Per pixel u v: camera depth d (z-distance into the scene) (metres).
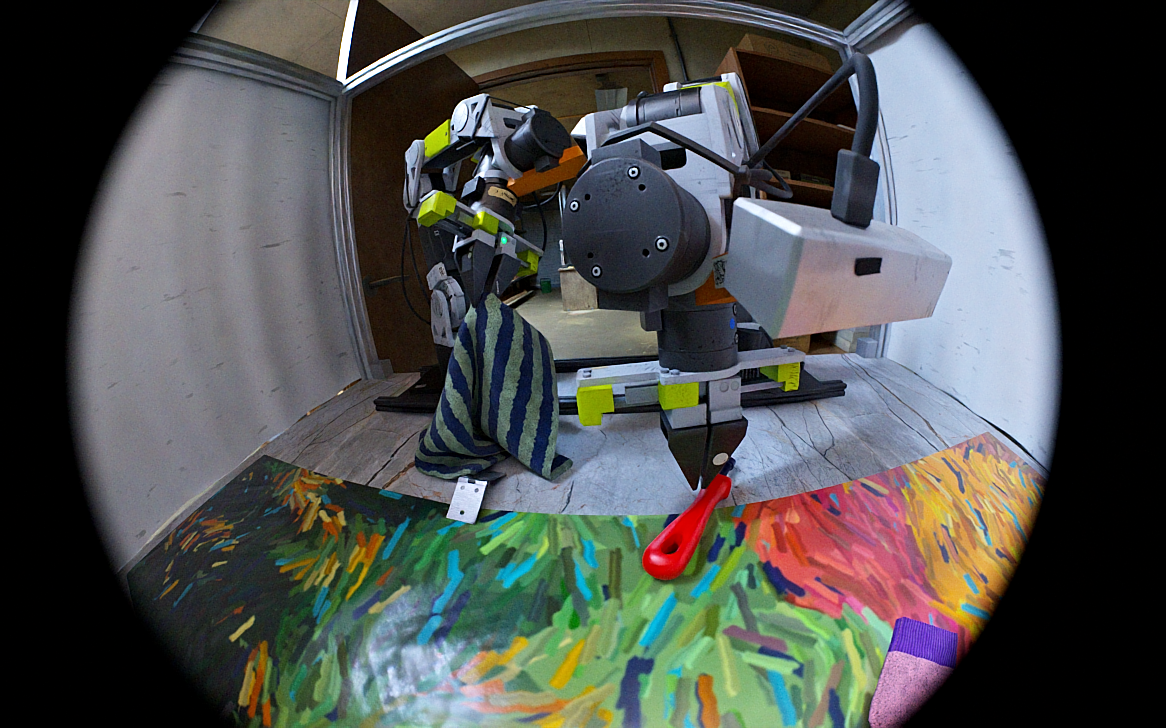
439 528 0.238
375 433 0.407
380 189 0.730
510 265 0.312
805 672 0.076
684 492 0.256
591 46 1.092
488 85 1.268
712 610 0.142
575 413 0.416
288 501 0.249
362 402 0.521
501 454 0.332
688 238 0.105
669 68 1.085
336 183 0.489
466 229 0.302
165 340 0.185
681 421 0.186
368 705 0.078
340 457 0.345
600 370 0.211
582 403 0.191
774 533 0.185
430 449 0.296
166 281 0.177
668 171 0.135
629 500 0.258
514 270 0.318
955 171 0.145
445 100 0.973
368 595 0.161
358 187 0.643
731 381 0.181
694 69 1.060
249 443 0.338
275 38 0.494
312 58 0.821
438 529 0.237
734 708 0.074
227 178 0.251
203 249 0.240
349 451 0.360
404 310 0.893
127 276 0.107
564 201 5.658
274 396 0.403
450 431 0.285
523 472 0.313
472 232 0.284
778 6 0.660
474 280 0.283
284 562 0.168
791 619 0.114
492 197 0.293
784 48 0.628
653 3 0.285
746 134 0.232
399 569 0.191
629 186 0.107
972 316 0.189
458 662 0.122
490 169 0.296
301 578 0.158
